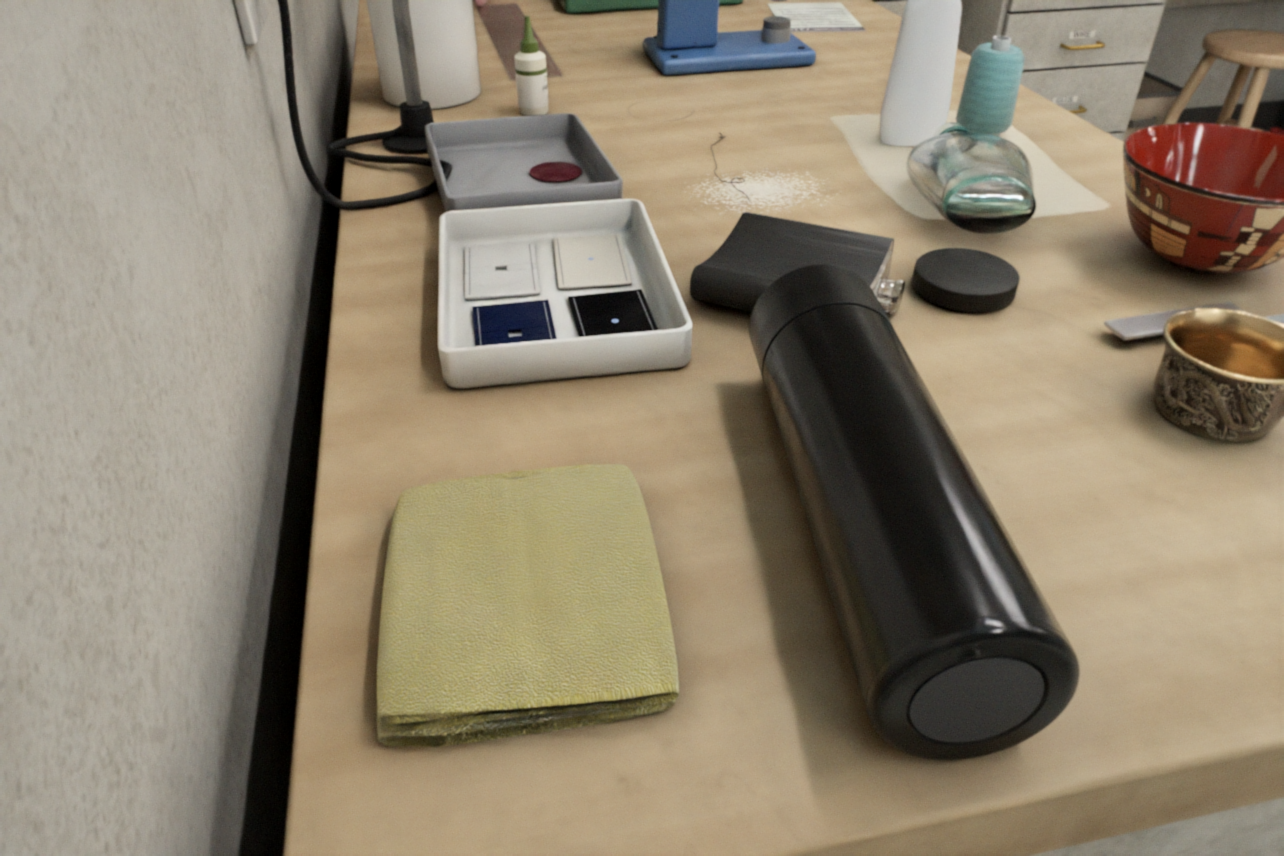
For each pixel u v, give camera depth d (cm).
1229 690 33.0
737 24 106.5
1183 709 32.4
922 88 72.5
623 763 30.8
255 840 36.4
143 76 35.1
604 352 48.0
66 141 27.0
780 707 32.5
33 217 24.2
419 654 32.3
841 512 33.1
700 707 32.5
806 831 28.9
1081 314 54.0
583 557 36.2
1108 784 30.3
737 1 113.5
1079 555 38.4
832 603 36.3
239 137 50.6
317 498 41.4
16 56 24.5
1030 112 82.0
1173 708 32.4
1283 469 42.7
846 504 33.0
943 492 31.7
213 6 48.6
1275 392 41.8
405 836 28.8
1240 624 35.4
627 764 30.7
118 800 24.6
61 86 27.2
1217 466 42.9
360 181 70.2
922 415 35.5
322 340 70.5
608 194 63.8
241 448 42.2
